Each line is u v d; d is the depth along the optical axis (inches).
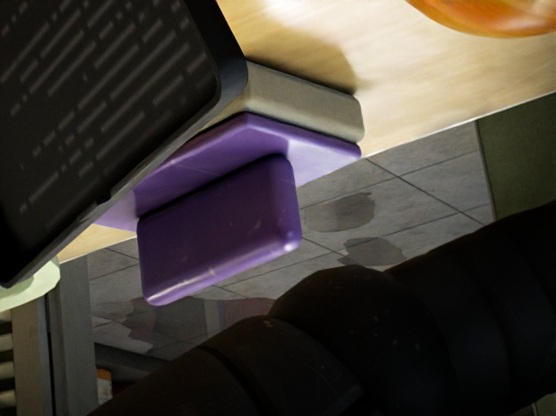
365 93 19.34
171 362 4.88
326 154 18.74
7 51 13.32
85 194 12.93
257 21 17.07
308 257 130.06
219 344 4.85
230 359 4.73
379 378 4.81
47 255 13.33
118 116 12.18
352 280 5.02
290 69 18.38
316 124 18.47
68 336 99.24
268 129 17.84
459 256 5.19
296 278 135.40
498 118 83.79
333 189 114.92
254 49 17.74
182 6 10.69
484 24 11.07
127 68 11.88
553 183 80.89
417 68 18.80
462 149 110.19
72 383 98.06
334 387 4.66
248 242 18.38
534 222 5.30
